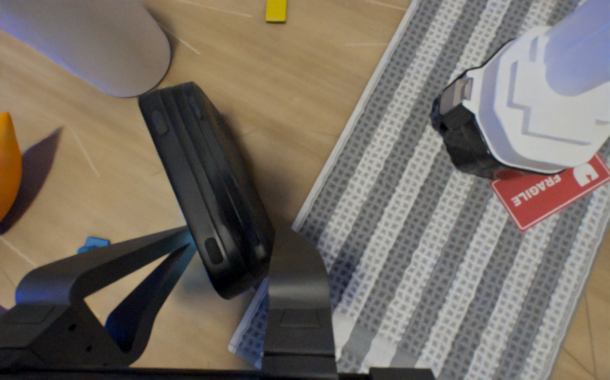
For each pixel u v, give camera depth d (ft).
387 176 0.618
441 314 0.576
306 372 0.167
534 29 0.468
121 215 0.624
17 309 0.223
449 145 0.605
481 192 0.610
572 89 0.415
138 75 0.602
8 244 0.619
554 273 0.584
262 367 0.172
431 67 0.653
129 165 0.640
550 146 0.440
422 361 0.564
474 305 0.578
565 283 0.581
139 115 0.657
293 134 0.646
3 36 0.691
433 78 0.649
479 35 0.663
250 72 0.669
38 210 0.628
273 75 0.667
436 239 0.597
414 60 0.656
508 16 0.668
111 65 0.541
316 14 0.688
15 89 0.671
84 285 0.238
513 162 0.470
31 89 0.670
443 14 0.671
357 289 0.585
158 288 0.347
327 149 0.640
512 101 0.437
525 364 0.560
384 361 0.565
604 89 0.435
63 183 0.636
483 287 0.582
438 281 0.585
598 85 0.396
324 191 0.615
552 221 0.599
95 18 0.453
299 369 0.169
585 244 0.592
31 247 0.617
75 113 0.660
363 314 0.578
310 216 0.608
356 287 0.586
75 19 0.432
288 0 0.694
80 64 0.515
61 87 0.670
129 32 0.522
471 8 0.673
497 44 0.659
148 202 0.628
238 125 0.650
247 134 0.644
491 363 0.562
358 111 0.640
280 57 0.673
